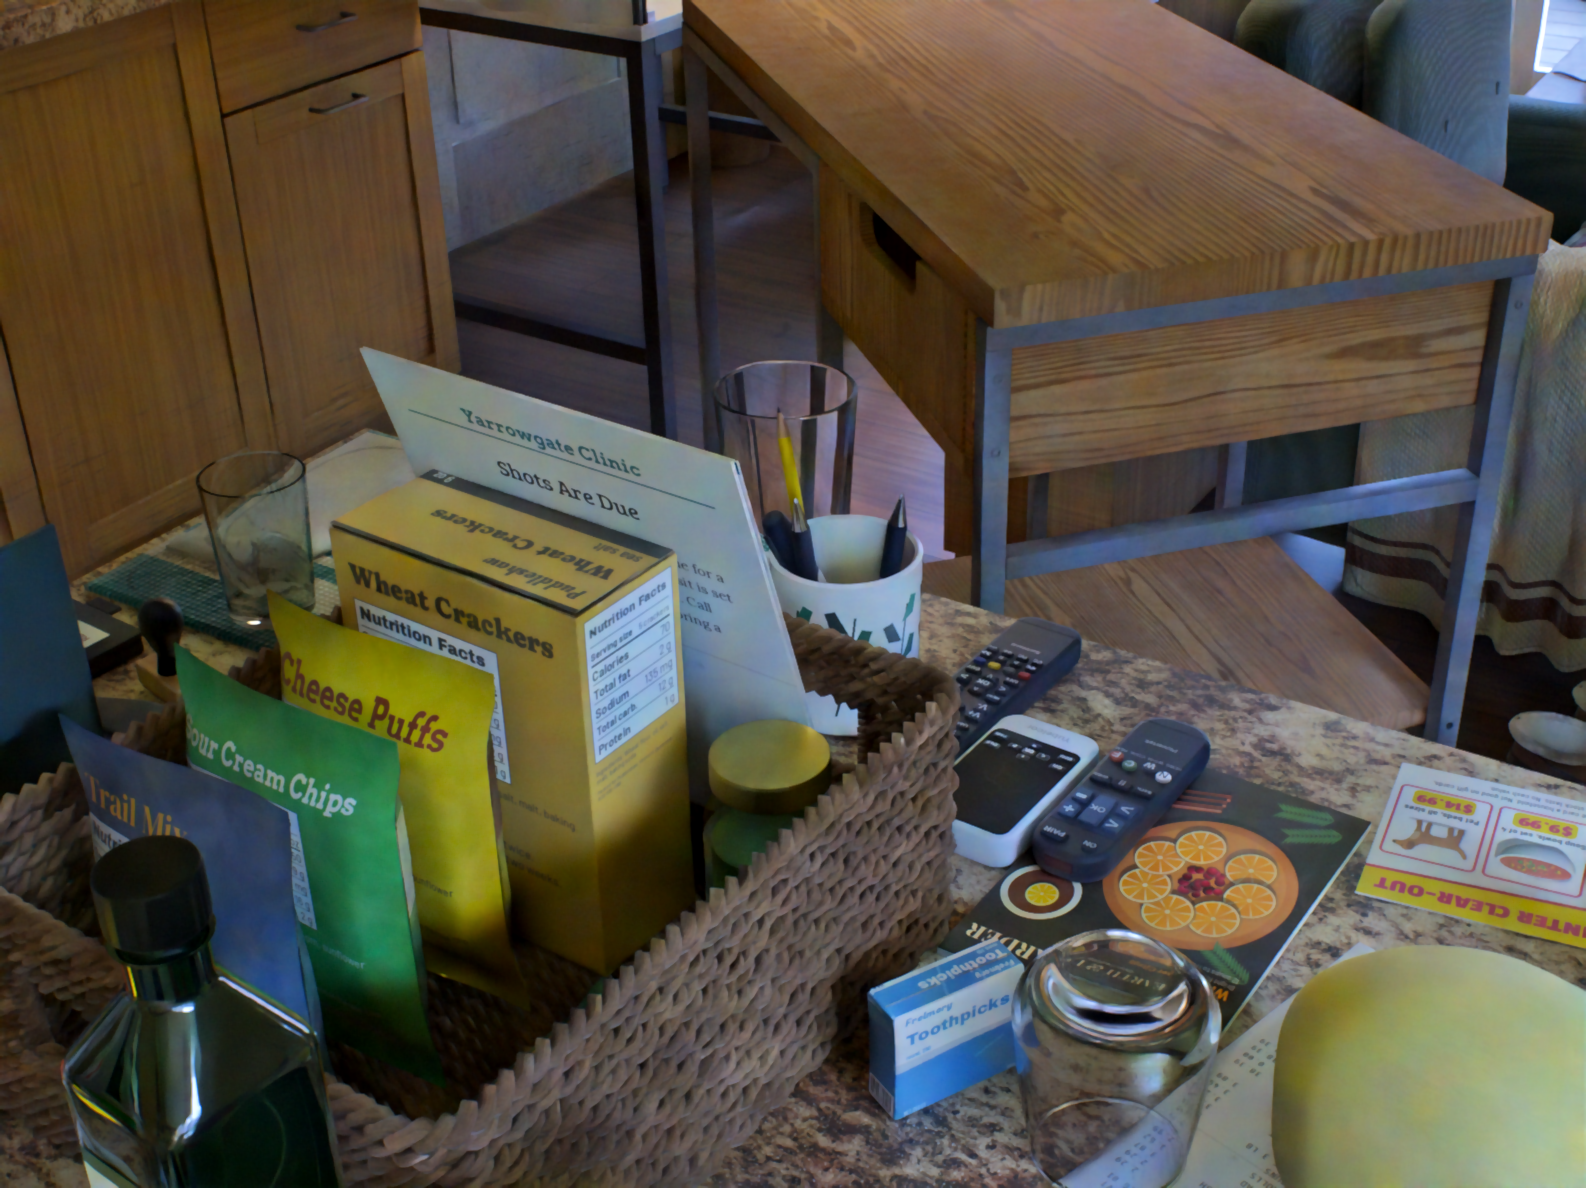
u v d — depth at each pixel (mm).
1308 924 985
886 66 2108
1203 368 1689
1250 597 2142
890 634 1105
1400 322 1724
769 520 1086
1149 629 2090
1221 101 1970
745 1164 857
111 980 762
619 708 895
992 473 1650
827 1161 857
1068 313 1583
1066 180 1774
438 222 3499
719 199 4762
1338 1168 734
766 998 845
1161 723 1098
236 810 777
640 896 954
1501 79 3020
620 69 4805
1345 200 1711
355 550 919
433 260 3513
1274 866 1017
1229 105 1958
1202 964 954
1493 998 733
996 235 1657
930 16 2285
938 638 1228
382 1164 701
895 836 905
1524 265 1702
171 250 3032
